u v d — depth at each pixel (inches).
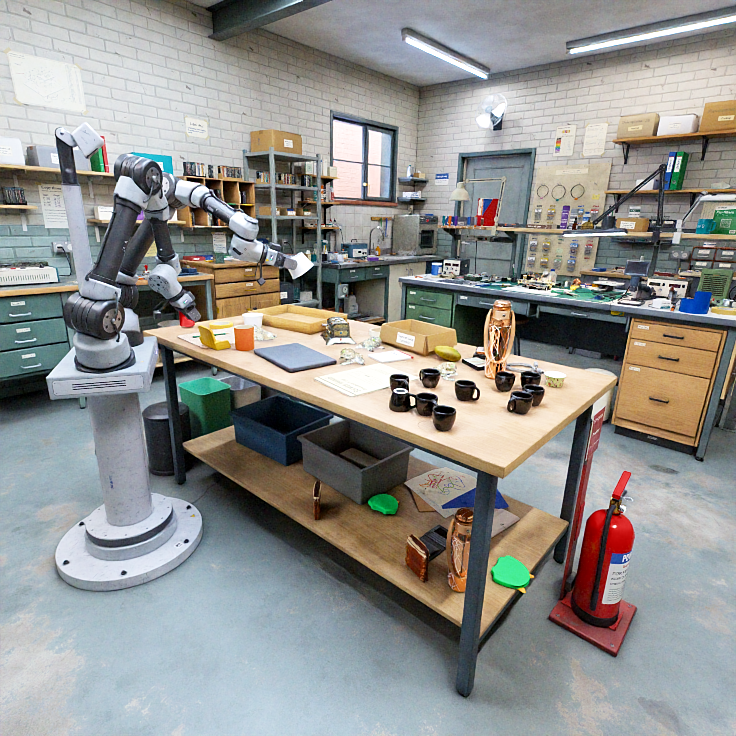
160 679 56.23
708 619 66.98
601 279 183.43
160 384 150.14
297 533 82.04
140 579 69.92
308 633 62.70
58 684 55.48
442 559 64.84
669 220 182.98
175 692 54.77
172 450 93.85
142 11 141.47
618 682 57.44
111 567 70.80
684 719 53.55
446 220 166.15
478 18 156.08
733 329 101.70
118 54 139.22
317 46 185.77
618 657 60.68
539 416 53.64
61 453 106.72
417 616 65.79
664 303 110.45
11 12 120.31
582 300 119.86
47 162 124.08
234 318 98.63
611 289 136.20
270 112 180.16
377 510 74.41
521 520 73.71
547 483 99.77
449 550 58.52
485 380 65.06
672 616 67.24
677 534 84.82
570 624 64.23
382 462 76.41
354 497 76.97
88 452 107.43
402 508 75.84
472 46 181.37
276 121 182.91
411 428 49.70
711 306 114.09
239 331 74.66
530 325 158.77
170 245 68.28
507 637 62.97
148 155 141.59
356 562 75.60
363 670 57.87
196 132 160.52
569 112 198.06
